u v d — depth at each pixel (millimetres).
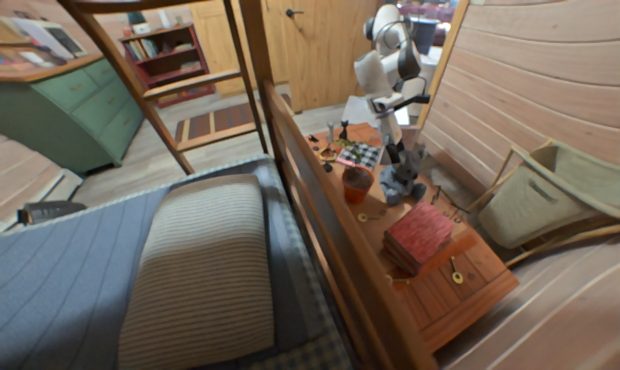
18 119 1180
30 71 1168
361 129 1056
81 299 503
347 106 1386
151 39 2023
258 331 412
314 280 576
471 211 1258
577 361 247
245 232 549
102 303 497
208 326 384
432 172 1516
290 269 569
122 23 1922
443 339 436
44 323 468
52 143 1329
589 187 684
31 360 422
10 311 494
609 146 675
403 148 674
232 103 2466
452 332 444
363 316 349
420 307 491
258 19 558
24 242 640
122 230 667
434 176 1487
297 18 1508
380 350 310
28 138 1261
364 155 889
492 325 481
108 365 405
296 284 540
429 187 769
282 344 444
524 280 673
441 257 578
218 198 612
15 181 1197
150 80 2317
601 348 253
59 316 476
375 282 235
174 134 2043
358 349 511
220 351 376
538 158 783
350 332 542
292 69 1830
